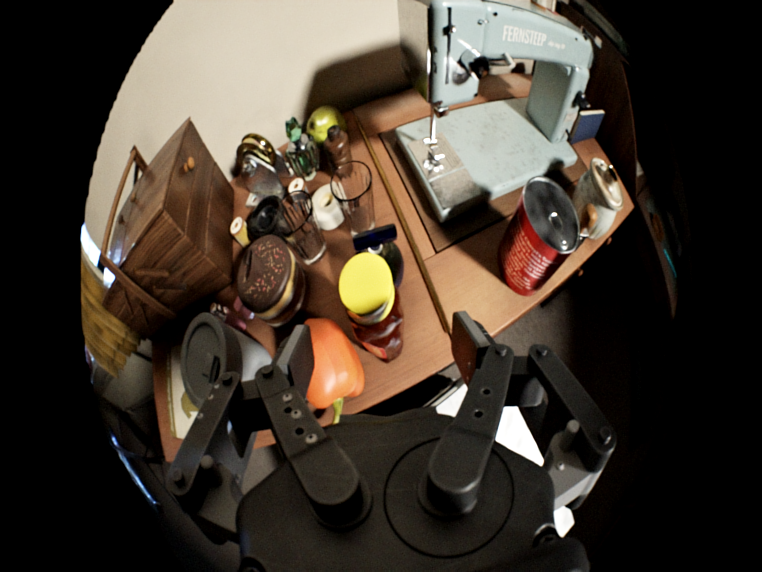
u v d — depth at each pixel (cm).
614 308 97.7
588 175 28.6
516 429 36.5
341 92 45.5
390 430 6.5
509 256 29.4
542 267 24.9
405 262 35.0
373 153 41.7
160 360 33.1
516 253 27.5
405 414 7.2
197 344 21.2
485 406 6.0
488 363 8.6
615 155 39.5
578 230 22.4
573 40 17.9
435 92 23.4
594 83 35.7
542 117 36.7
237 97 34.4
